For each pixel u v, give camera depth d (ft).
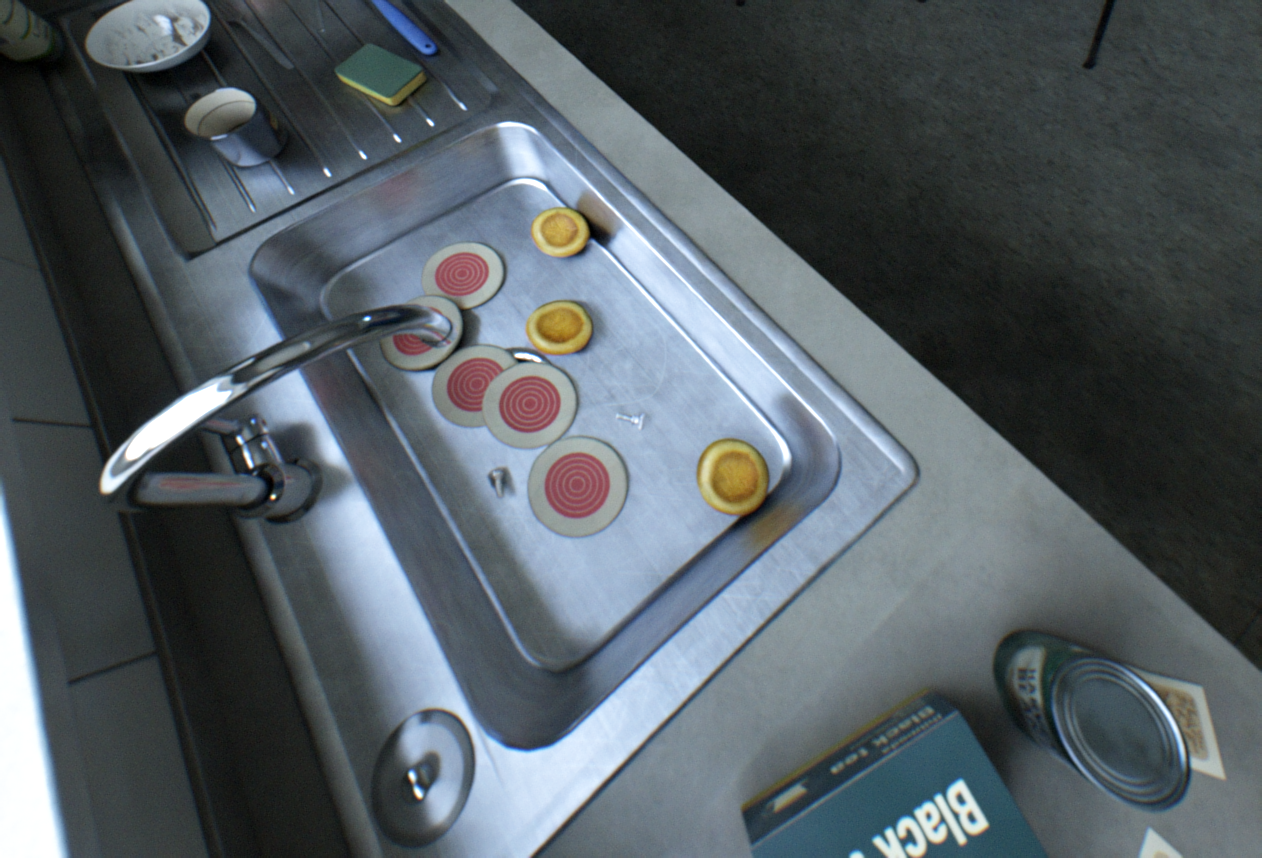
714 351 2.869
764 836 1.643
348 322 1.574
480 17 3.570
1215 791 1.834
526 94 3.234
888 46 6.940
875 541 2.133
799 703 1.925
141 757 1.686
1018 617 2.026
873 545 2.127
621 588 2.483
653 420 2.813
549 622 2.432
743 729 1.897
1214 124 6.269
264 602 2.073
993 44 6.925
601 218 3.075
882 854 1.618
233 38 3.521
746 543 2.311
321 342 1.516
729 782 1.843
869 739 1.822
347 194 2.921
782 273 2.668
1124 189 5.874
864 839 1.631
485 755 1.875
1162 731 1.657
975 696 1.931
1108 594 2.056
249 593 2.095
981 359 5.033
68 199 2.946
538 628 2.423
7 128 3.076
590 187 2.930
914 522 2.161
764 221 5.761
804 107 6.490
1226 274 5.400
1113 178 5.942
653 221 2.810
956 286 5.375
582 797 1.825
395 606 2.059
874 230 5.687
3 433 1.708
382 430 2.710
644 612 2.402
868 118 6.394
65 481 1.996
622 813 1.816
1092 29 7.021
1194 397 4.863
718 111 6.484
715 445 2.651
